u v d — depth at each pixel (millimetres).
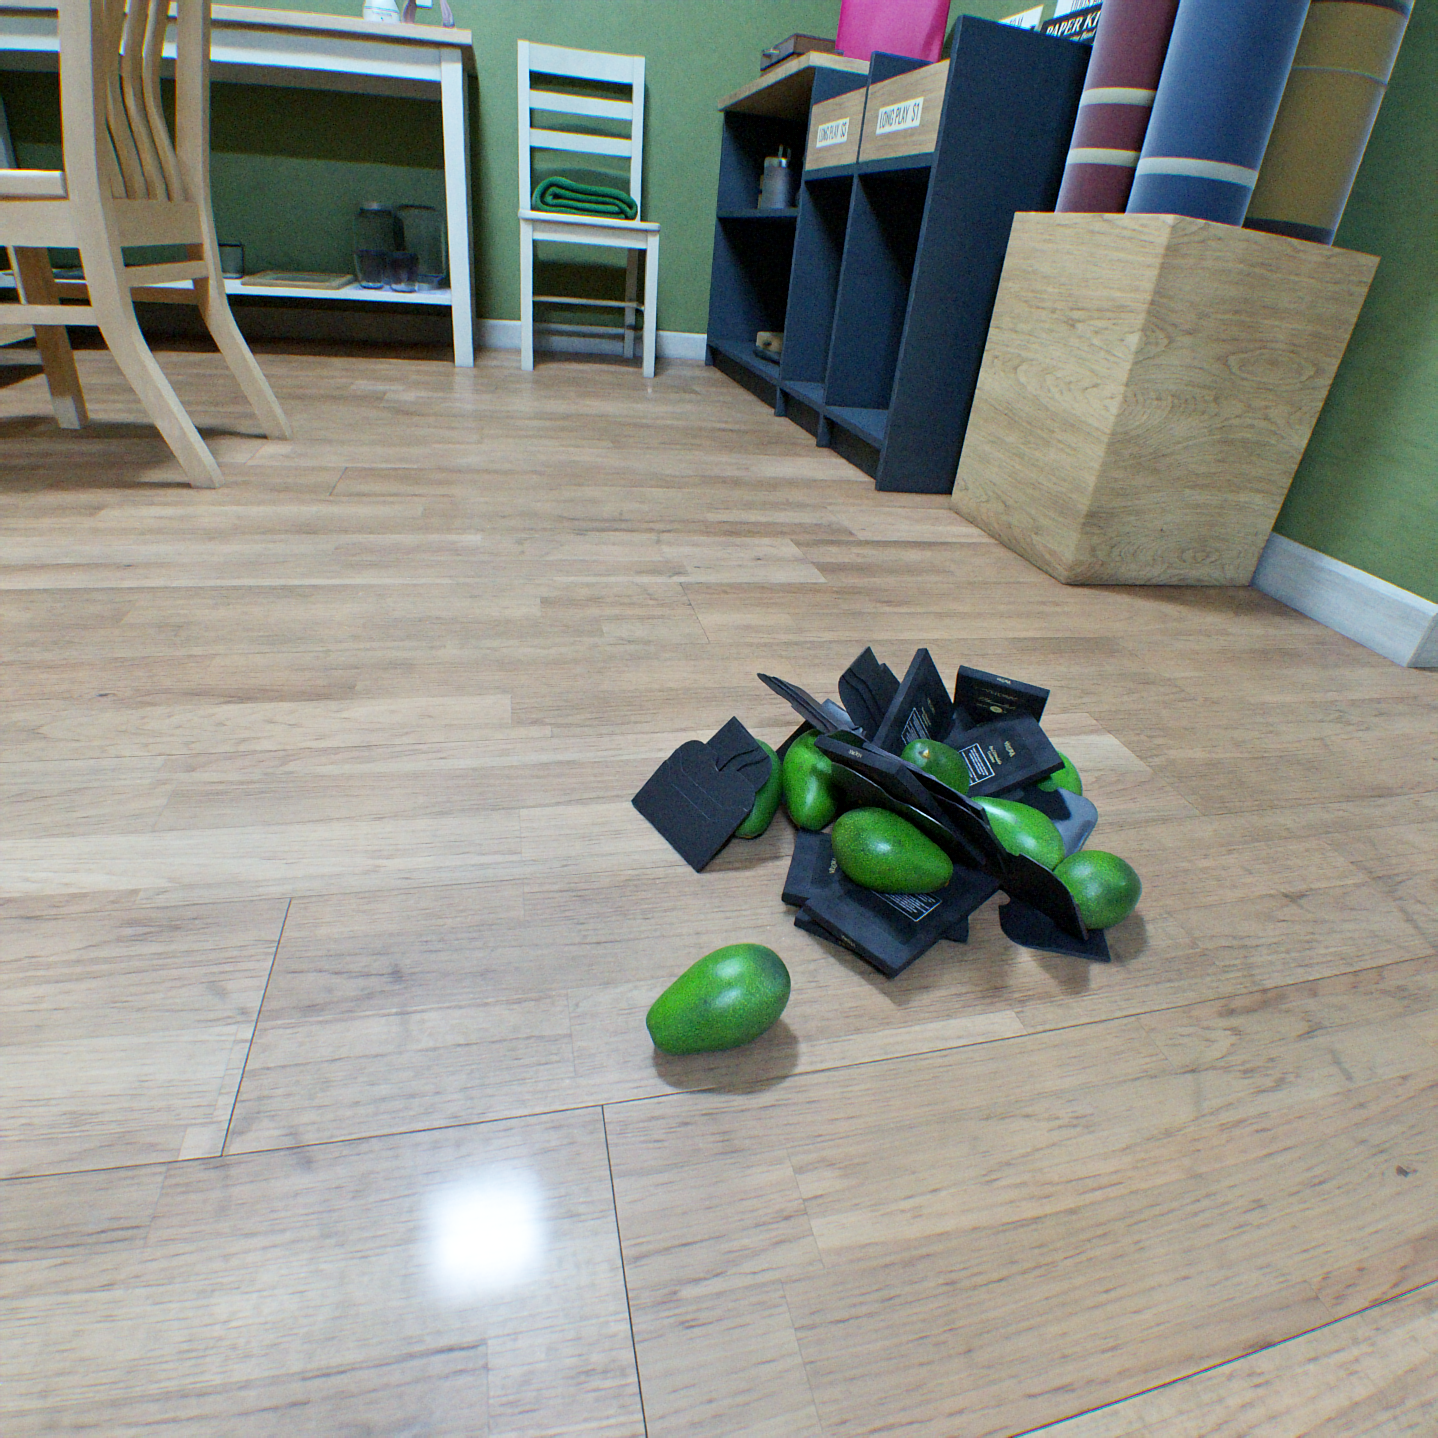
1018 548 1385
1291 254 1074
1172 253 1037
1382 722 966
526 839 632
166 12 1182
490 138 2643
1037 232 1281
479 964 522
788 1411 330
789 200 2320
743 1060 480
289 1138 409
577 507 1372
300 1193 386
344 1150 407
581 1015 496
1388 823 770
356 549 1117
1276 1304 381
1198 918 626
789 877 599
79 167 1043
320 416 1787
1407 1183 441
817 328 2164
